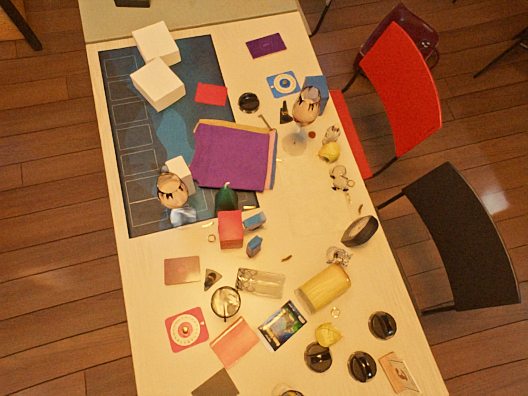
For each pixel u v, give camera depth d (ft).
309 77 3.545
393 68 4.208
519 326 5.609
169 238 3.262
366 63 4.518
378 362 3.032
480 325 5.573
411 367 3.036
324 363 2.949
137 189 3.390
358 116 6.678
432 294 5.679
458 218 3.586
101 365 5.067
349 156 3.655
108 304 5.332
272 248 3.291
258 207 3.407
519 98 7.020
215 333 3.024
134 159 3.489
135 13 4.076
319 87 3.514
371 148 6.473
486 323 5.589
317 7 7.477
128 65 3.837
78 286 5.390
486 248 3.370
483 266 3.407
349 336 3.084
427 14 7.593
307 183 3.525
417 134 3.931
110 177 3.420
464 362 5.383
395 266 3.309
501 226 6.130
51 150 6.073
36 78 6.508
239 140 3.535
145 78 3.600
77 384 4.978
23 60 6.610
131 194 3.371
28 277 5.390
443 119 6.765
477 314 5.624
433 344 5.435
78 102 6.404
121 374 5.046
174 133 3.609
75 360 5.070
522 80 7.161
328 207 3.455
